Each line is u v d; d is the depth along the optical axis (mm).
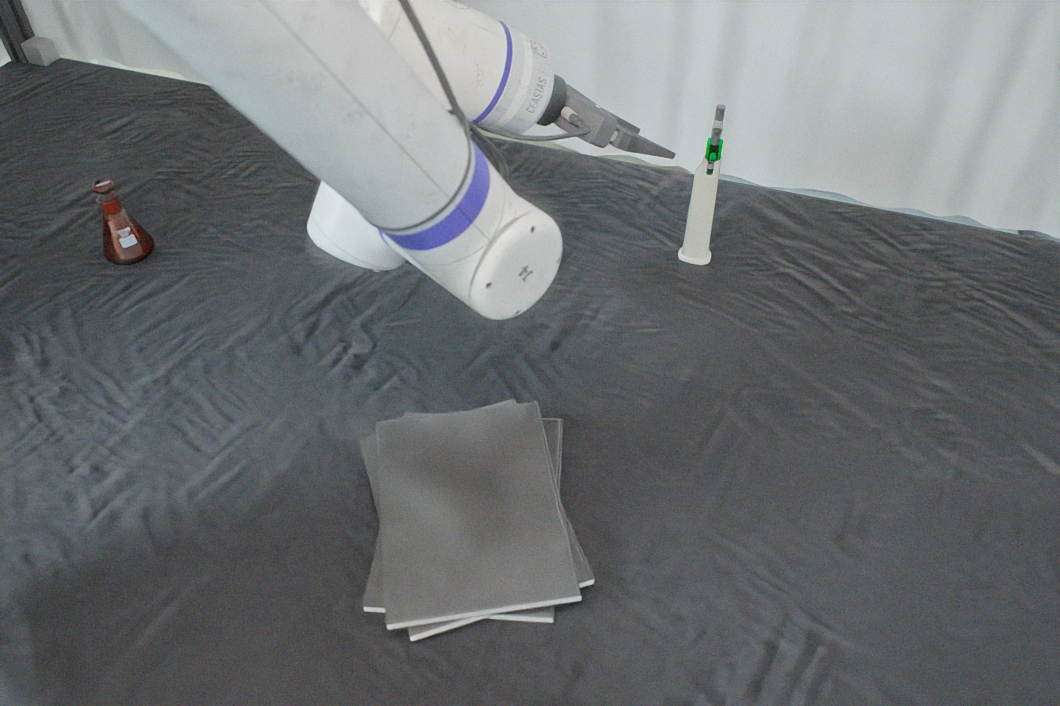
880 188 1166
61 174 1274
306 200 1217
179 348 1009
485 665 731
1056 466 869
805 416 920
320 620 762
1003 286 1064
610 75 1199
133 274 1107
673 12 1104
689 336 1010
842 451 886
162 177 1264
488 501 816
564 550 777
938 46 1021
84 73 1497
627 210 1188
